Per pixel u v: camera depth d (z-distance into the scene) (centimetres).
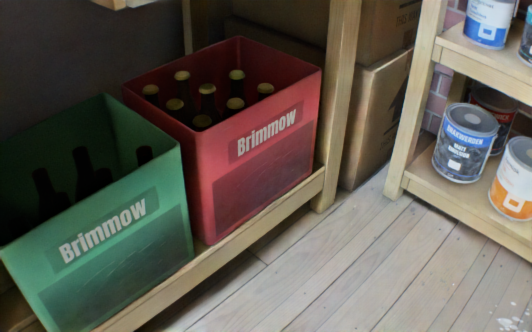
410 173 112.9
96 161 86.0
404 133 108.6
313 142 97.7
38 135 73.0
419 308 94.4
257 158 84.4
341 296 97.7
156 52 123.6
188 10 116.8
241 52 101.8
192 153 73.2
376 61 103.8
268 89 82.7
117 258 67.8
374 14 93.3
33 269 55.4
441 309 93.8
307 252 107.8
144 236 70.4
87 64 108.2
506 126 112.9
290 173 96.4
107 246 64.9
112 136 86.1
